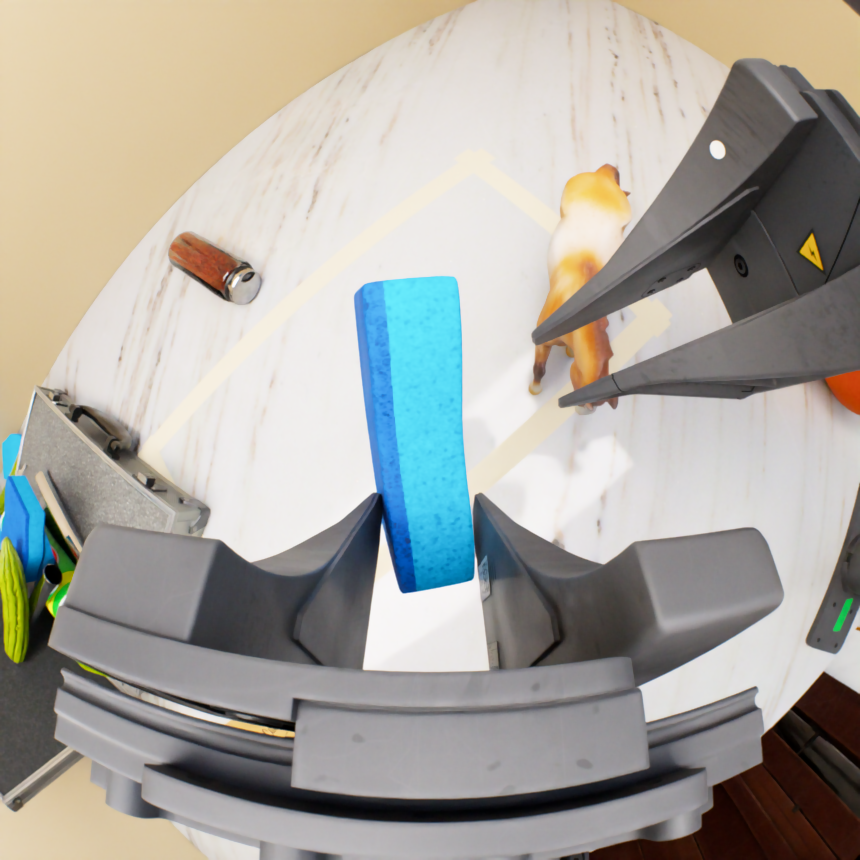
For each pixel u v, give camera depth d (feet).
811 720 1.622
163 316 1.442
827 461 0.935
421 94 1.347
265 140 1.464
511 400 1.162
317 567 0.251
